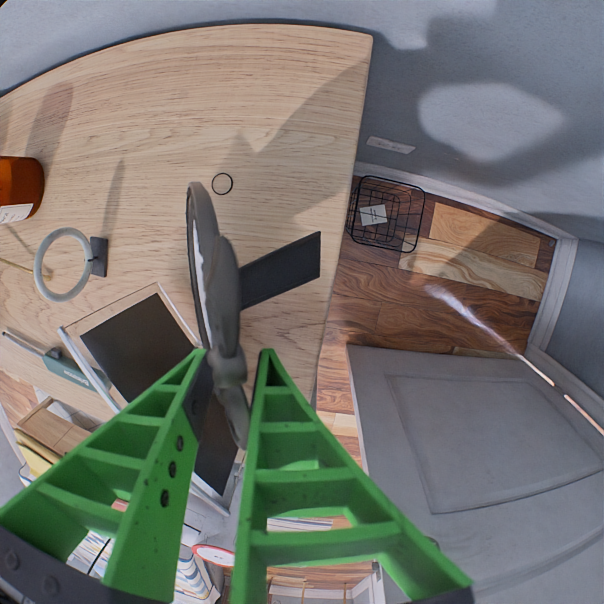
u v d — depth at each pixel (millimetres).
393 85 306
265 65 185
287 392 76
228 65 185
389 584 289
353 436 1368
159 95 194
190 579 1192
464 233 1024
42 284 173
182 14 168
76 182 221
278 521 1686
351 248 1075
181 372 85
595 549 207
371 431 678
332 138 205
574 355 835
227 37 175
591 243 778
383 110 405
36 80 171
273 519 1680
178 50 178
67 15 104
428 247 1054
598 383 667
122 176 220
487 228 1008
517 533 337
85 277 227
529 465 521
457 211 999
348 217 1035
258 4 164
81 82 182
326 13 174
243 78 190
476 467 545
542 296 1078
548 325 1028
